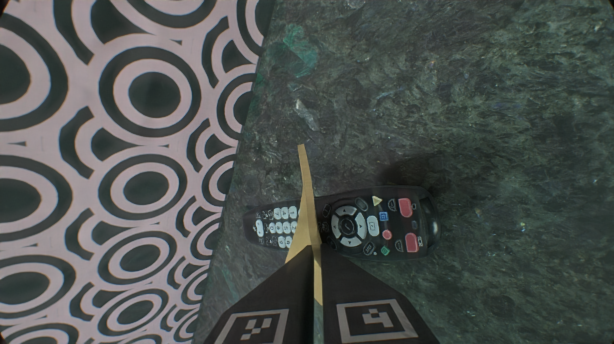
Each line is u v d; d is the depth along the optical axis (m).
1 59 0.179
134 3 0.212
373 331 0.053
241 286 0.378
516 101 0.148
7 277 0.250
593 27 0.125
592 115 0.128
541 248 0.145
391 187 0.181
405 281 0.202
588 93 0.129
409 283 0.200
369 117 0.215
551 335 0.144
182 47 0.251
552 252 0.142
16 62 0.185
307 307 0.076
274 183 0.309
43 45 0.191
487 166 0.160
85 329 0.342
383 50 0.203
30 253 0.254
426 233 0.163
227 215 0.394
